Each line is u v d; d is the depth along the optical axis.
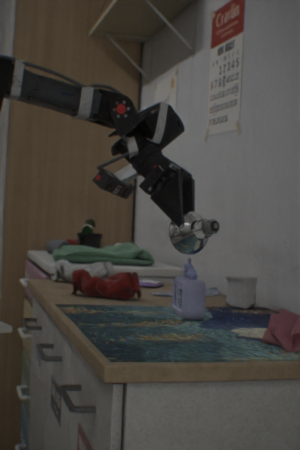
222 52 2.093
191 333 1.271
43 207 2.959
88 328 1.271
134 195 3.101
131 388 0.994
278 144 1.700
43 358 1.480
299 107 1.596
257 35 1.844
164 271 2.299
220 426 1.031
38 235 2.958
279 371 1.044
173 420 1.011
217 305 1.715
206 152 2.206
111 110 1.307
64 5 2.950
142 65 3.062
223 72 2.079
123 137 1.318
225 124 2.049
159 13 2.326
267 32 1.781
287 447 1.061
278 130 1.702
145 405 1.000
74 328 1.269
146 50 3.004
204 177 2.216
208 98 2.201
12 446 2.957
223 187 2.051
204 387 1.022
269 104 1.758
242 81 1.937
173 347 1.127
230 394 1.033
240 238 1.911
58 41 2.950
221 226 2.054
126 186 1.385
